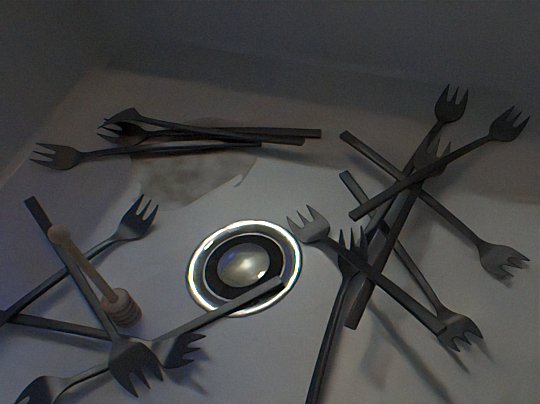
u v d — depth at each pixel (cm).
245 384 42.7
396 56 59.7
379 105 58.6
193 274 47.7
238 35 62.5
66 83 59.1
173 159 54.8
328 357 43.8
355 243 49.4
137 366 42.3
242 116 57.9
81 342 44.6
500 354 43.8
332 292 46.8
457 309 45.9
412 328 45.0
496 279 47.4
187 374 43.1
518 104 58.4
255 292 46.4
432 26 56.1
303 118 57.7
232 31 62.3
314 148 55.4
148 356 42.7
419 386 42.5
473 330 43.9
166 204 51.9
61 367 43.5
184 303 46.4
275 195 52.4
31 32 54.4
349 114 57.9
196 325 44.9
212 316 45.3
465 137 56.0
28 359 43.9
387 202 50.0
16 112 54.3
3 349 44.4
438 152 55.0
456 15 54.6
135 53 63.6
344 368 43.3
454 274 47.7
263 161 54.6
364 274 43.2
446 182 53.0
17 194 52.8
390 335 44.7
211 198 52.3
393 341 44.5
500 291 46.7
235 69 61.9
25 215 51.5
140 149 54.5
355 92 59.6
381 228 49.2
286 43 61.8
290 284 47.1
